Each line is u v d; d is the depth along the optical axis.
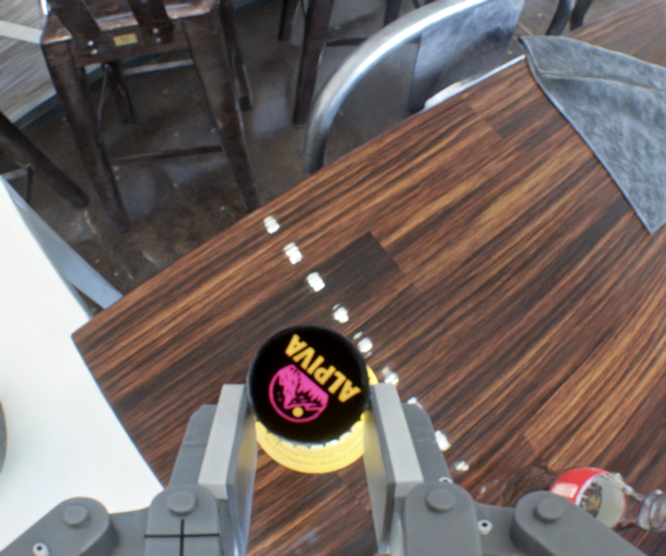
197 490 0.077
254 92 1.554
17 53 1.136
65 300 0.441
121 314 0.377
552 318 0.412
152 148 1.450
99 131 0.970
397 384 0.381
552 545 0.063
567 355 0.402
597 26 0.567
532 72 0.508
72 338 0.367
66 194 1.246
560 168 0.468
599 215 0.455
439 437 0.370
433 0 1.125
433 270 0.416
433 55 0.517
